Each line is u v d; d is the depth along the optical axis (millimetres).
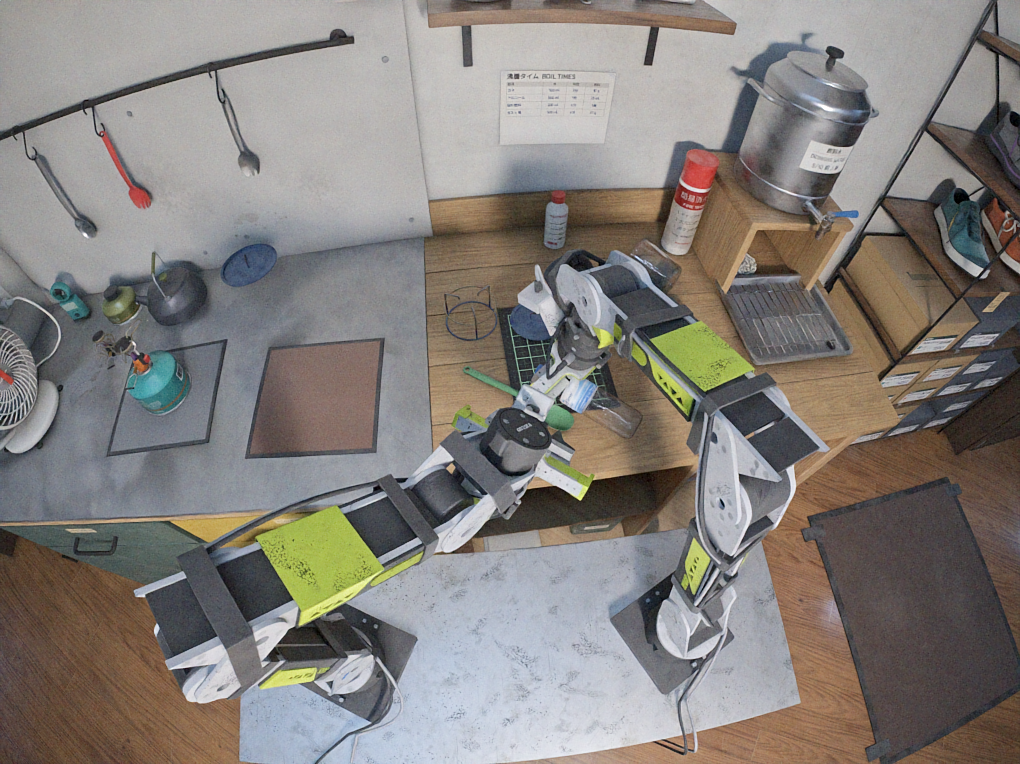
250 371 829
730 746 1161
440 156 872
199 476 715
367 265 975
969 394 1431
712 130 879
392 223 978
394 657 632
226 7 551
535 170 930
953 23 642
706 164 815
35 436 718
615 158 924
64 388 803
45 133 613
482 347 861
